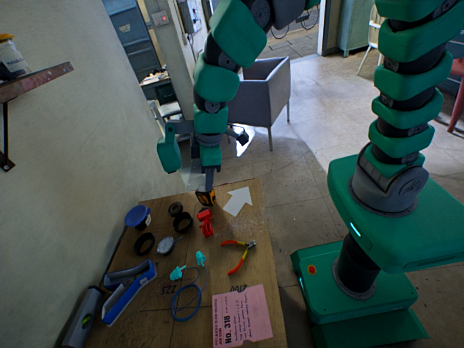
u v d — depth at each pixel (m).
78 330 0.492
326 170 1.811
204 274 0.561
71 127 0.609
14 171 0.449
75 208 0.584
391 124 0.423
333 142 2.073
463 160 1.550
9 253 0.420
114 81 0.844
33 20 0.540
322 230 1.405
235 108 2.119
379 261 0.522
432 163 1.597
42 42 0.557
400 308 0.891
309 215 1.516
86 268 0.592
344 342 0.869
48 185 0.518
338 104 2.606
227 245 0.610
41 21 0.562
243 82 1.886
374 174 0.537
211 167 0.414
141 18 3.758
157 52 4.106
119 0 3.617
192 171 2.285
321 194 1.633
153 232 0.718
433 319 0.952
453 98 2.136
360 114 2.324
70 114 0.612
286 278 1.234
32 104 0.507
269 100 1.840
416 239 0.477
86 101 0.681
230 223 0.667
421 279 1.074
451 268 1.078
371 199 0.545
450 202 0.522
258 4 0.254
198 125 0.361
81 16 0.713
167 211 0.779
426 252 0.459
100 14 0.816
